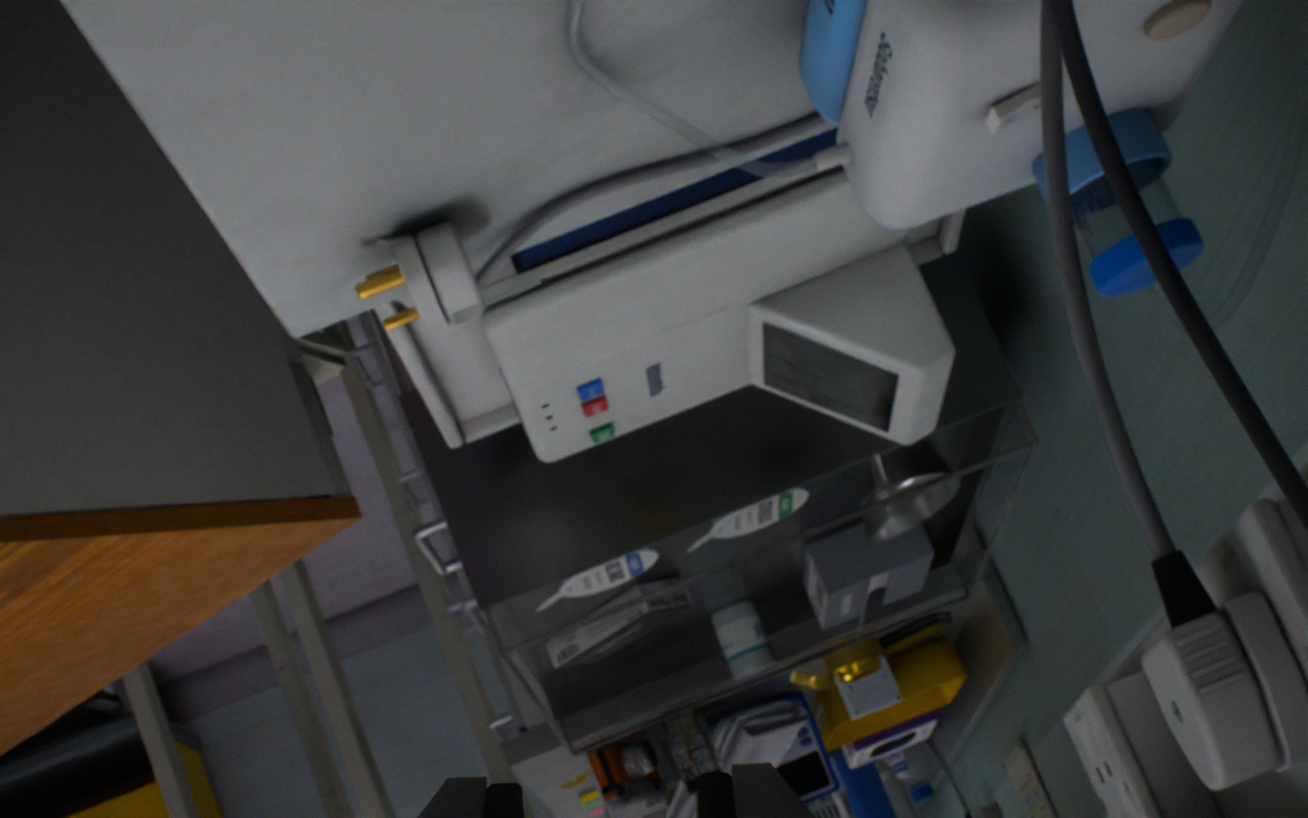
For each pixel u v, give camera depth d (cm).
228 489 185.5
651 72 102.2
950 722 357.8
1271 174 135.0
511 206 110.6
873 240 150.7
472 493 195.6
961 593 279.6
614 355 152.8
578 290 138.9
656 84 103.6
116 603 191.6
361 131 96.7
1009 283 211.9
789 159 140.2
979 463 193.7
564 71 98.7
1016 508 250.2
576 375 153.8
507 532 194.6
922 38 84.7
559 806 323.6
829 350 154.5
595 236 139.8
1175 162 151.4
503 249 112.6
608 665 258.8
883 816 376.5
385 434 354.0
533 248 139.9
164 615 200.5
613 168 111.0
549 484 195.3
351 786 556.8
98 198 189.9
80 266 184.9
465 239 112.3
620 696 260.9
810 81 101.6
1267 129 132.8
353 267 110.3
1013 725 311.1
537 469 195.7
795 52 106.1
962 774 385.5
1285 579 60.3
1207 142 143.7
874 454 194.3
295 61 88.7
